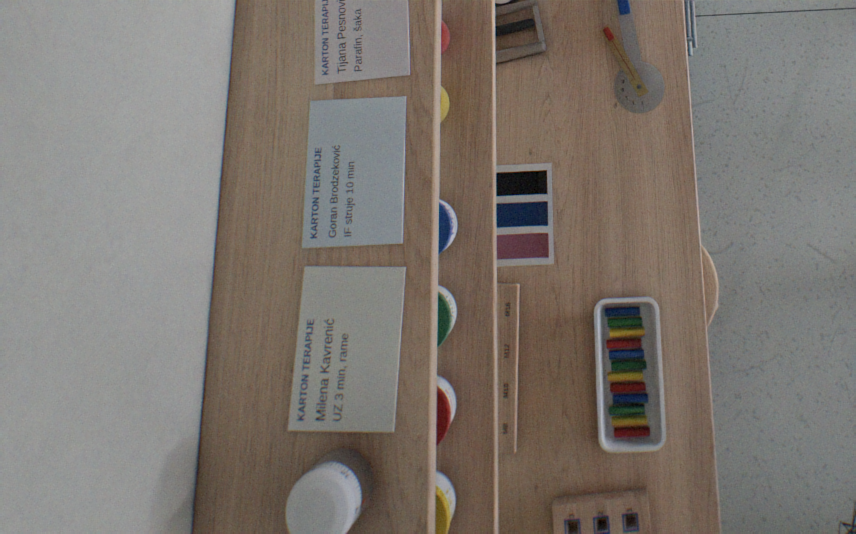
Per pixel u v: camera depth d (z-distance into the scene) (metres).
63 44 0.543
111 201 0.585
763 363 2.075
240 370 0.700
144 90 0.632
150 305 0.627
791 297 2.116
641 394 1.361
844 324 2.095
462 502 0.968
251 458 0.681
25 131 0.505
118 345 0.585
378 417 0.685
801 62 2.280
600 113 1.504
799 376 2.065
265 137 0.753
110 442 0.571
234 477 0.678
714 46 2.299
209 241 0.719
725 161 2.213
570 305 1.416
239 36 0.779
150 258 0.630
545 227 1.450
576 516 1.298
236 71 0.770
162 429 0.635
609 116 1.502
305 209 0.732
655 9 1.554
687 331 1.399
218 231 0.731
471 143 1.081
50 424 0.514
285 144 0.751
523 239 1.445
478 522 0.962
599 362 1.363
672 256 1.433
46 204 0.520
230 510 0.671
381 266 0.719
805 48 2.290
